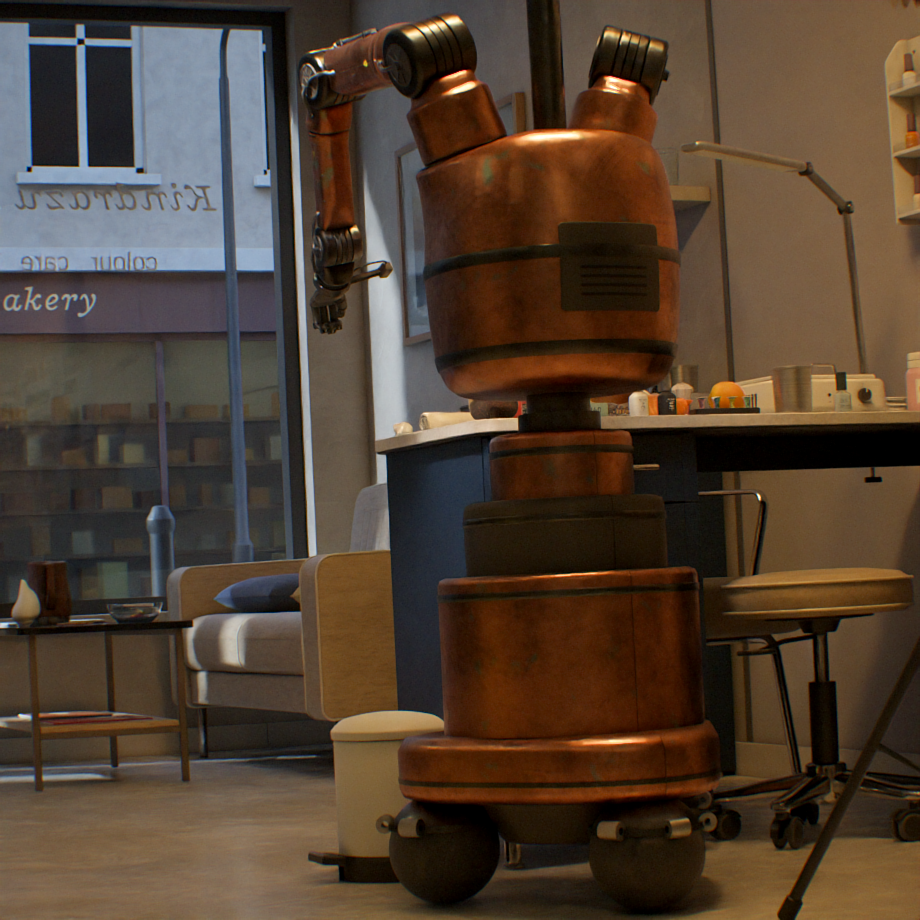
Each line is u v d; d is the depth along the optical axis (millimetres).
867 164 5273
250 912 3709
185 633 7373
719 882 3796
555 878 3971
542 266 3549
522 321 3558
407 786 3653
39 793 6263
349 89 3903
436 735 3687
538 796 3490
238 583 7299
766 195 5675
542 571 3577
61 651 7590
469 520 3671
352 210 4102
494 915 3554
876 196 5245
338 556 6338
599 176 3579
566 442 3626
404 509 4471
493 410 4216
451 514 4272
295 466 8031
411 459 4435
